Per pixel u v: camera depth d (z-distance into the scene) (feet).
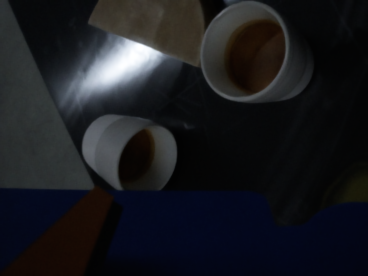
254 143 1.085
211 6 1.117
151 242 0.221
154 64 1.284
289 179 1.027
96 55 1.438
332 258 0.213
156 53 1.280
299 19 1.013
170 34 1.127
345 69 0.947
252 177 1.087
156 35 1.154
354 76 0.934
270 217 0.240
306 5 1.001
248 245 0.221
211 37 0.937
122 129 1.107
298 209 1.012
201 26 1.077
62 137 6.086
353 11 0.933
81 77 1.482
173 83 1.240
